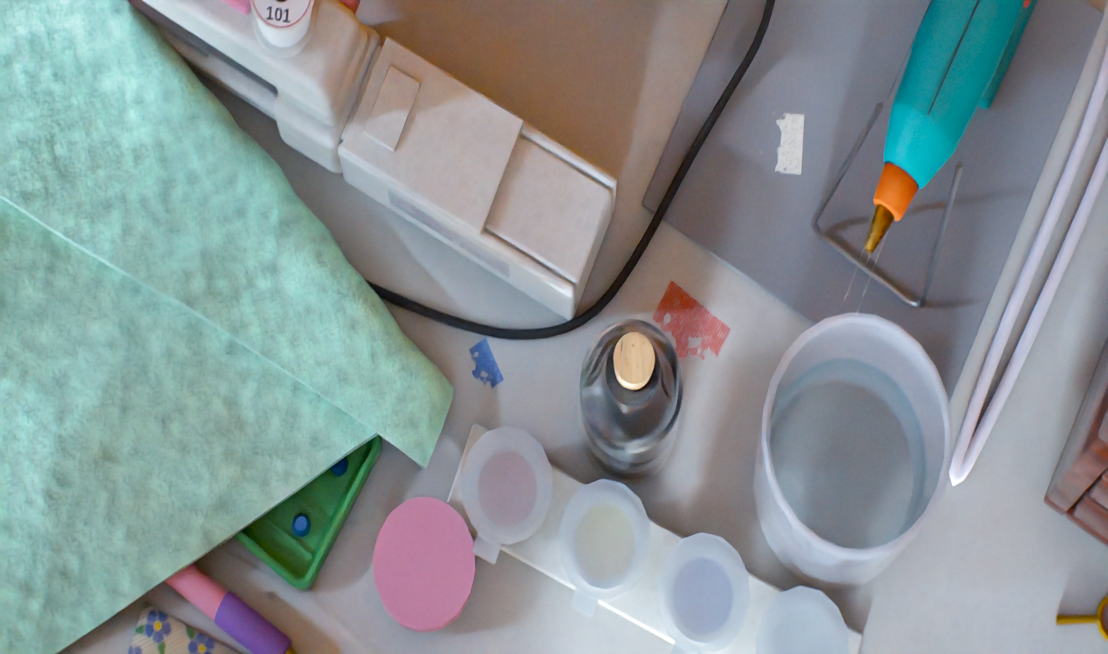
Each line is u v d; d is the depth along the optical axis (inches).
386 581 41.27
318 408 41.73
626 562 41.25
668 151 42.90
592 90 43.16
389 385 41.69
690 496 42.05
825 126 42.97
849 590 41.80
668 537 41.83
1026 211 42.80
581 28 43.33
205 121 42.38
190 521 41.47
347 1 40.85
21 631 41.48
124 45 42.51
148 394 41.79
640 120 43.07
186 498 41.53
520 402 42.31
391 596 41.24
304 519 41.74
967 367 42.38
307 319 41.82
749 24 43.25
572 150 41.58
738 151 42.90
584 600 41.79
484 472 41.49
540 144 41.59
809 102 43.03
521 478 41.47
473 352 42.44
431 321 42.53
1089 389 41.42
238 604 41.39
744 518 41.99
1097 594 41.77
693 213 42.73
